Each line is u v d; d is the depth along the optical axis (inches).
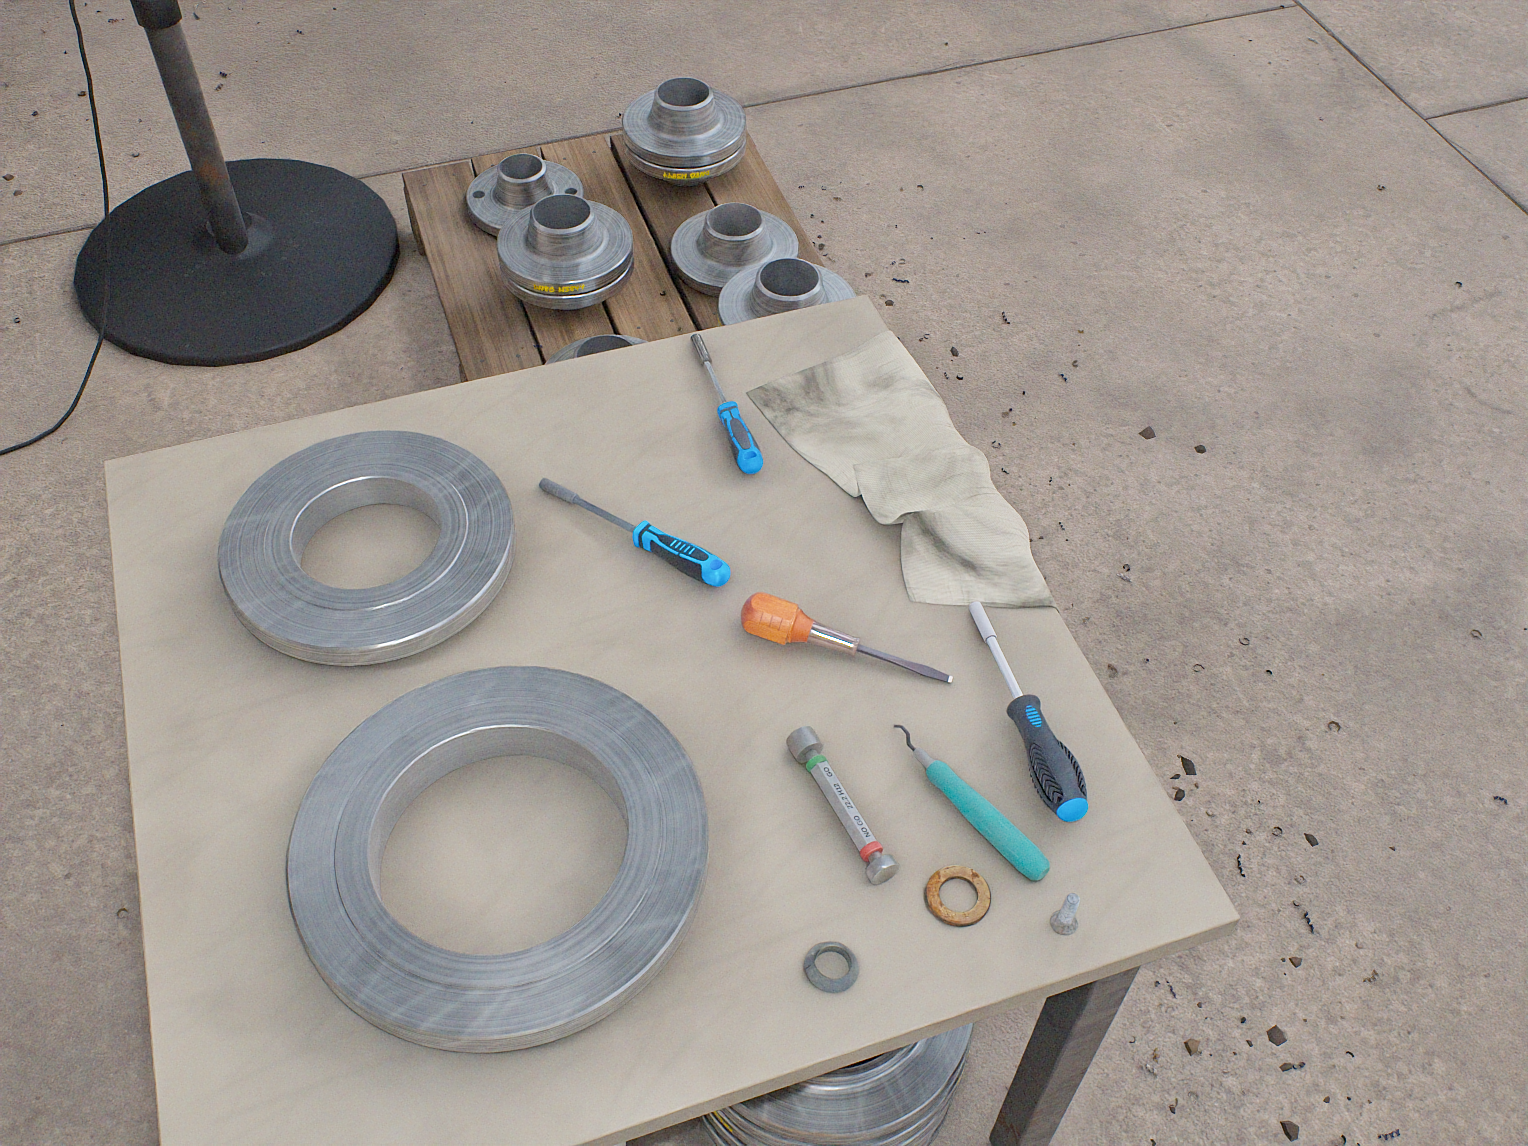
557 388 50.95
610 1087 35.40
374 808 38.44
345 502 46.82
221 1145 34.39
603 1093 35.30
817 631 43.32
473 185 87.32
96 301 86.72
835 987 36.82
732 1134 54.59
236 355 84.21
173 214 91.31
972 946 37.87
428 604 43.20
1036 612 44.92
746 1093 35.79
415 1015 34.94
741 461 47.91
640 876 37.29
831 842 39.74
